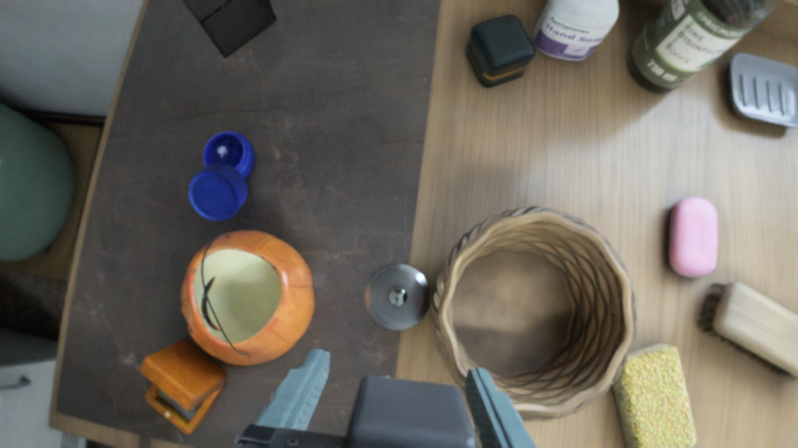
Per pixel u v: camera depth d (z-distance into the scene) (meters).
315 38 0.516
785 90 0.506
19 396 0.951
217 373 0.415
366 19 0.520
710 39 0.385
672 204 0.485
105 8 0.716
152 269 0.468
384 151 0.492
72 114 1.296
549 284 0.461
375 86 0.505
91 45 0.847
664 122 0.502
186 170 0.488
